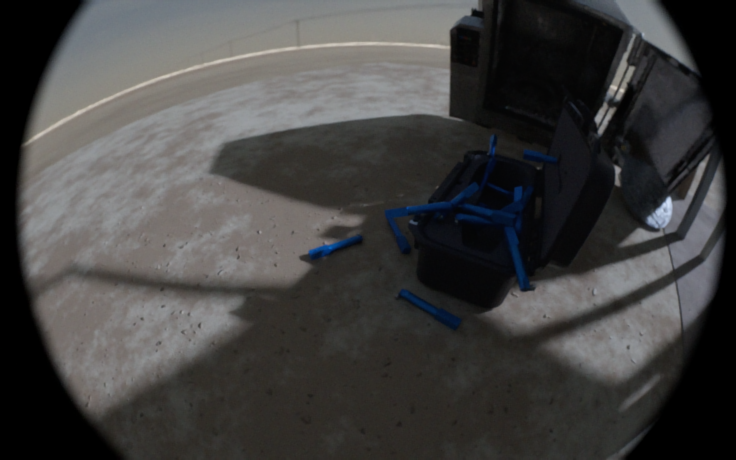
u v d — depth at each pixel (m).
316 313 0.455
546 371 0.327
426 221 0.479
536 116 1.020
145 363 0.315
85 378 0.236
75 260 0.486
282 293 0.489
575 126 0.365
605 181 0.244
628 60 0.515
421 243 0.436
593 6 0.473
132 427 0.208
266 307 0.460
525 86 1.187
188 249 0.578
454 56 0.955
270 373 0.352
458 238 0.446
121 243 0.576
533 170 0.670
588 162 0.256
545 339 0.379
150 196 0.798
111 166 1.118
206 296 0.467
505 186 0.746
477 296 0.440
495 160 0.690
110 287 0.439
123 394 0.249
